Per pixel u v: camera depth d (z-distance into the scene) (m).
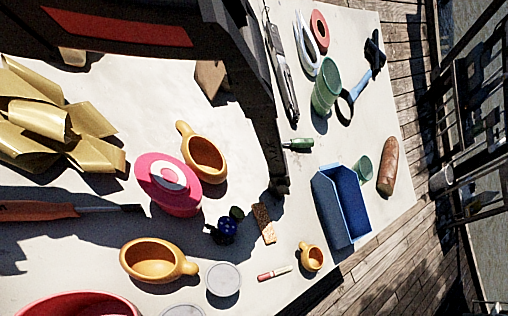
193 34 0.259
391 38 2.508
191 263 0.488
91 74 0.477
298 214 0.726
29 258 0.421
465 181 2.991
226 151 0.598
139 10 0.244
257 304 0.623
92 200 0.458
